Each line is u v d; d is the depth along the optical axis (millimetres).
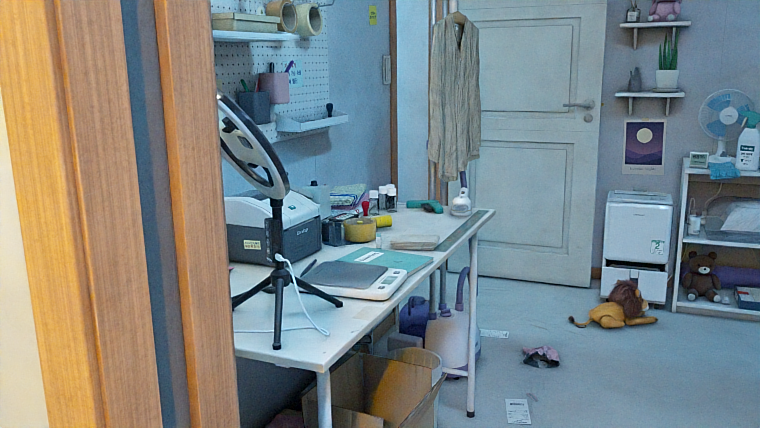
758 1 3169
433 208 2198
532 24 3421
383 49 2801
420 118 3974
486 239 3767
